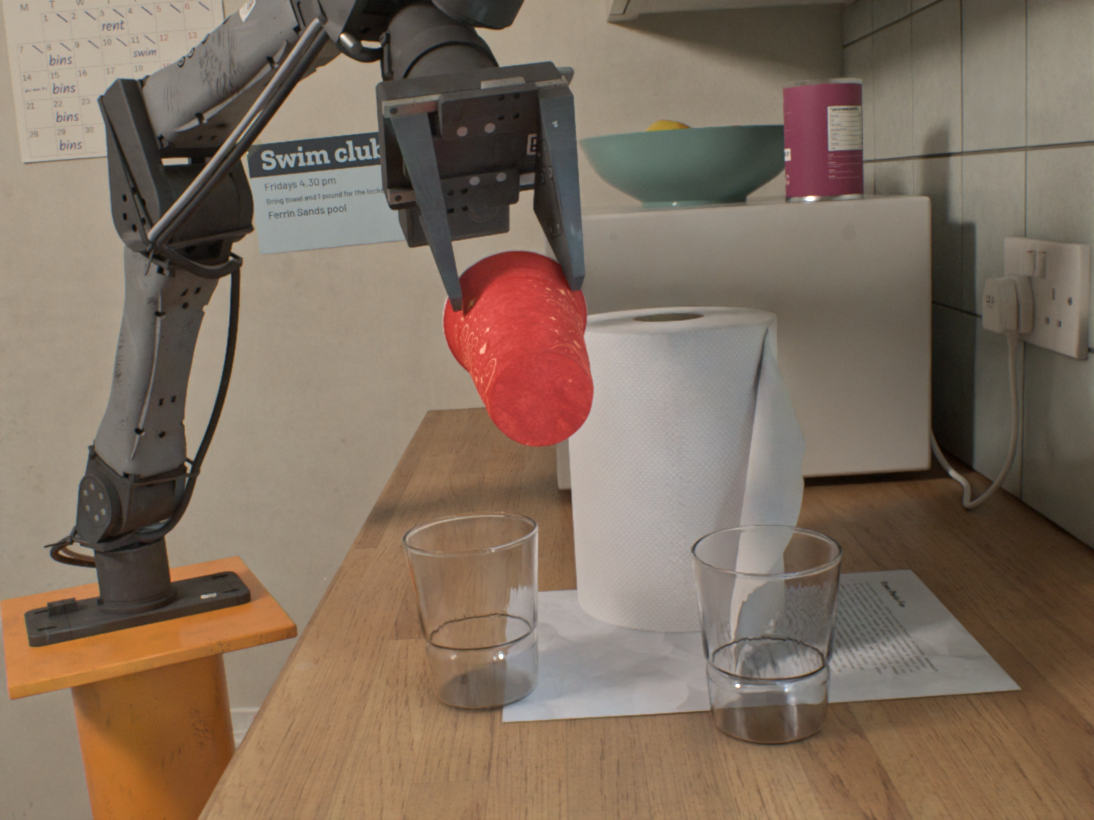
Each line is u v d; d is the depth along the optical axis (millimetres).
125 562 959
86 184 1540
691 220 1027
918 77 1195
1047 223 901
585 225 1028
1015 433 957
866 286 1038
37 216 1549
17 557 1643
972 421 1101
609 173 1198
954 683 652
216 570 1103
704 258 1033
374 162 1534
